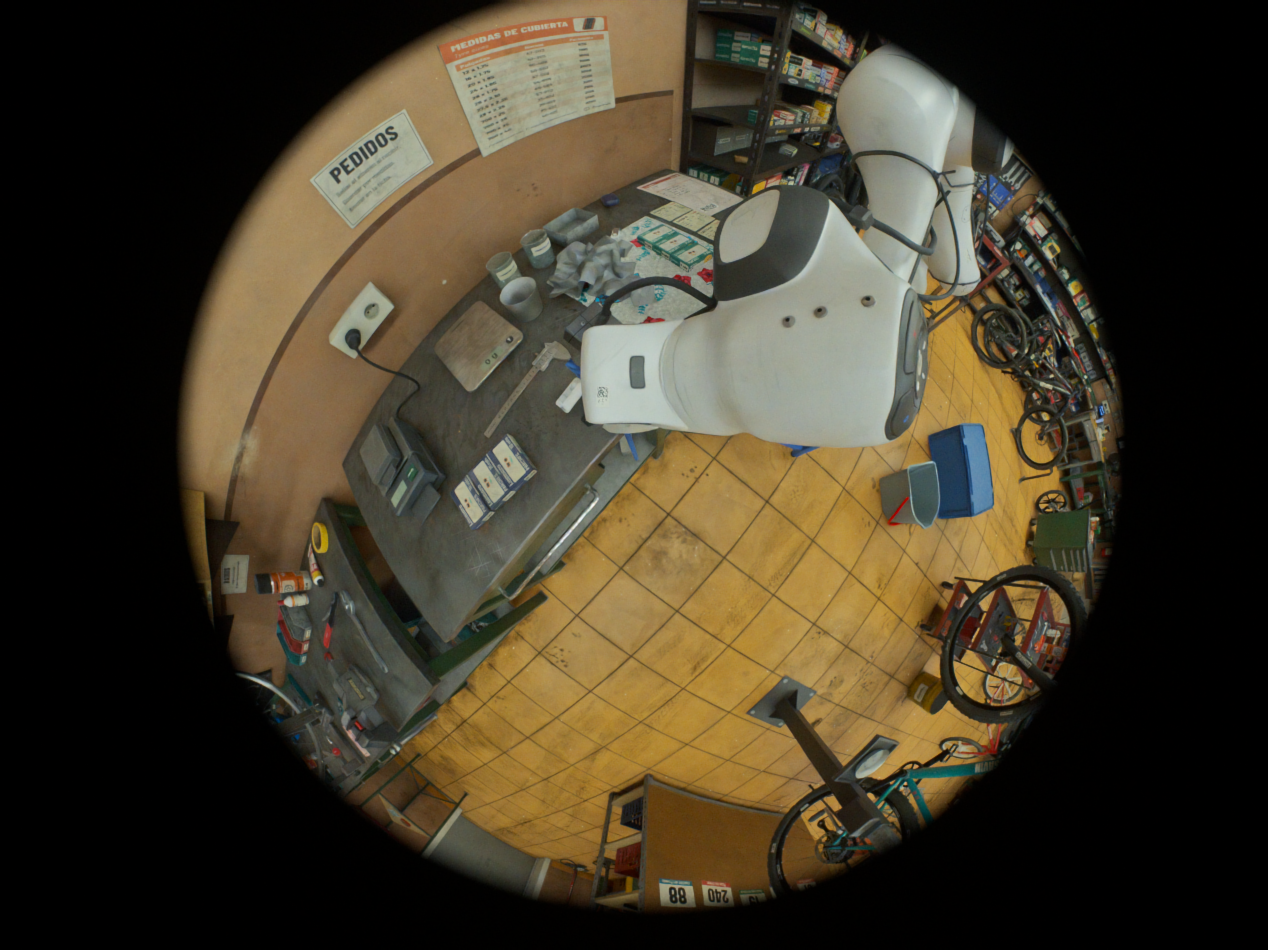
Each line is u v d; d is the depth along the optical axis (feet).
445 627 1.354
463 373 1.688
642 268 1.904
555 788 2.804
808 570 4.000
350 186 0.499
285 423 0.917
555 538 3.325
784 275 0.354
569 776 2.953
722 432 0.601
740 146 2.394
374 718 0.829
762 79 1.446
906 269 0.470
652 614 3.923
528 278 1.649
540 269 1.957
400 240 1.095
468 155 0.969
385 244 1.015
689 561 4.105
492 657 3.683
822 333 0.300
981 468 3.212
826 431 0.358
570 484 1.573
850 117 0.270
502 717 3.334
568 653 3.757
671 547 4.159
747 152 2.356
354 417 1.593
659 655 3.752
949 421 4.530
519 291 1.746
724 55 0.902
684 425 0.633
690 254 1.839
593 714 3.448
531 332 1.807
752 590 3.969
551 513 1.572
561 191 1.850
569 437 1.633
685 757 3.144
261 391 0.630
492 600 1.996
